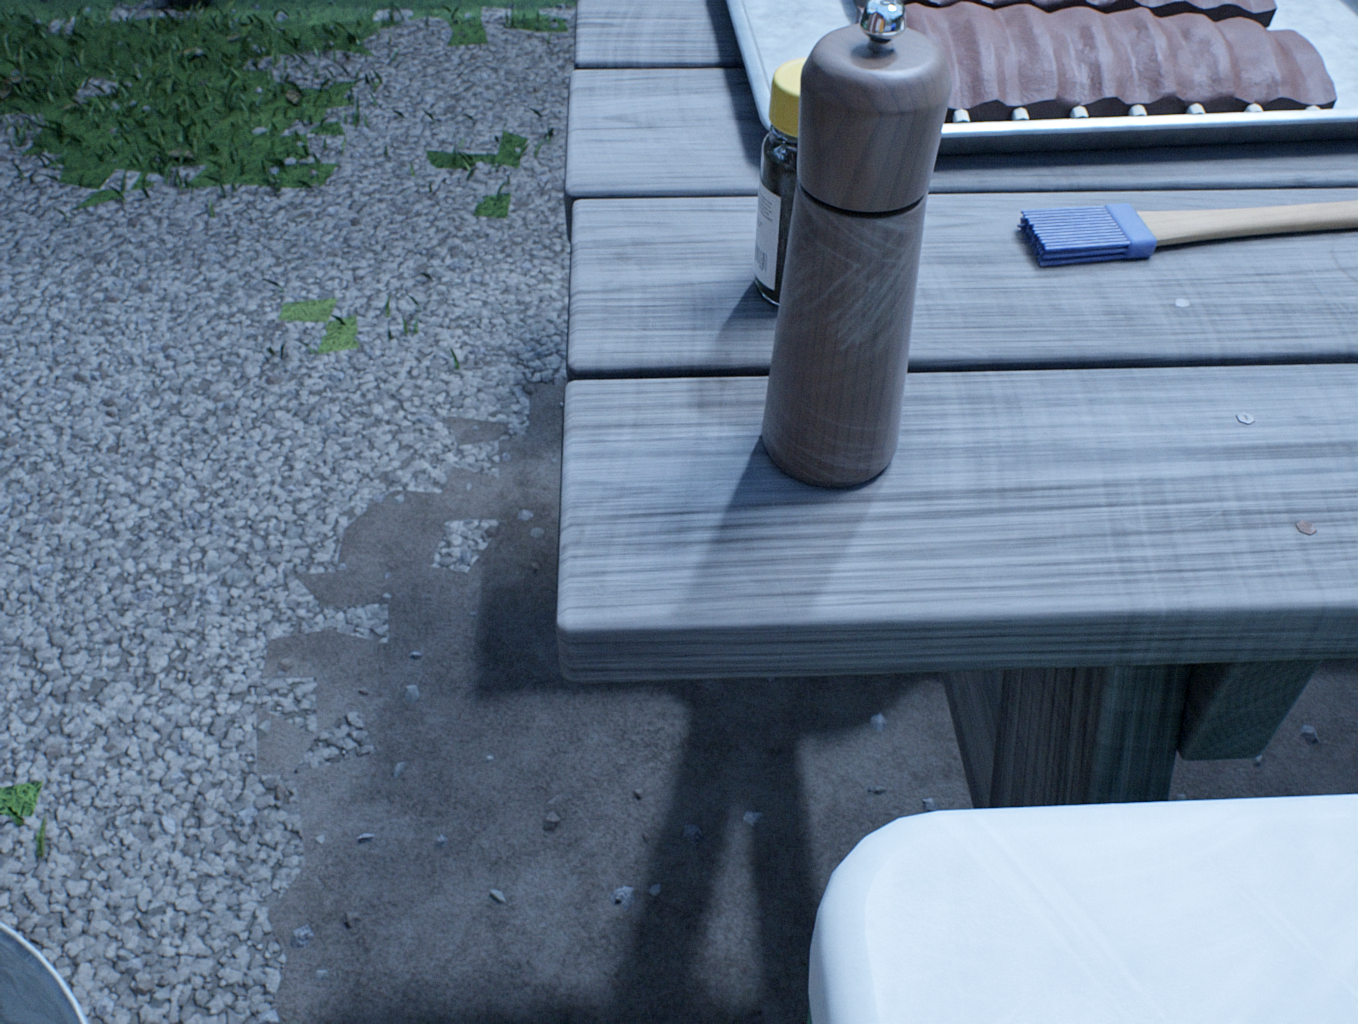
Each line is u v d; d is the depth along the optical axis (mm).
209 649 1355
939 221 608
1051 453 490
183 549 1460
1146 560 450
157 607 1396
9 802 1217
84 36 2413
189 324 1765
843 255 400
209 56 2363
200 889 1155
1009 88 657
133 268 1861
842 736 1290
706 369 529
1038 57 663
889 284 409
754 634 432
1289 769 1268
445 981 1101
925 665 451
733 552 449
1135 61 667
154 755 1262
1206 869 329
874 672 453
